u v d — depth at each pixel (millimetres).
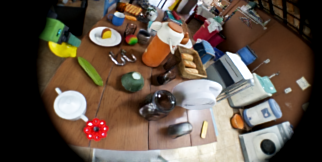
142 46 724
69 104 249
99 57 494
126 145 325
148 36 760
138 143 352
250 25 2897
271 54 2172
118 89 454
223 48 3580
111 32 574
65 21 982
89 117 318
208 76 1583
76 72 384
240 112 1932
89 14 1622
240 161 1315
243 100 1922
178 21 1315
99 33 578
